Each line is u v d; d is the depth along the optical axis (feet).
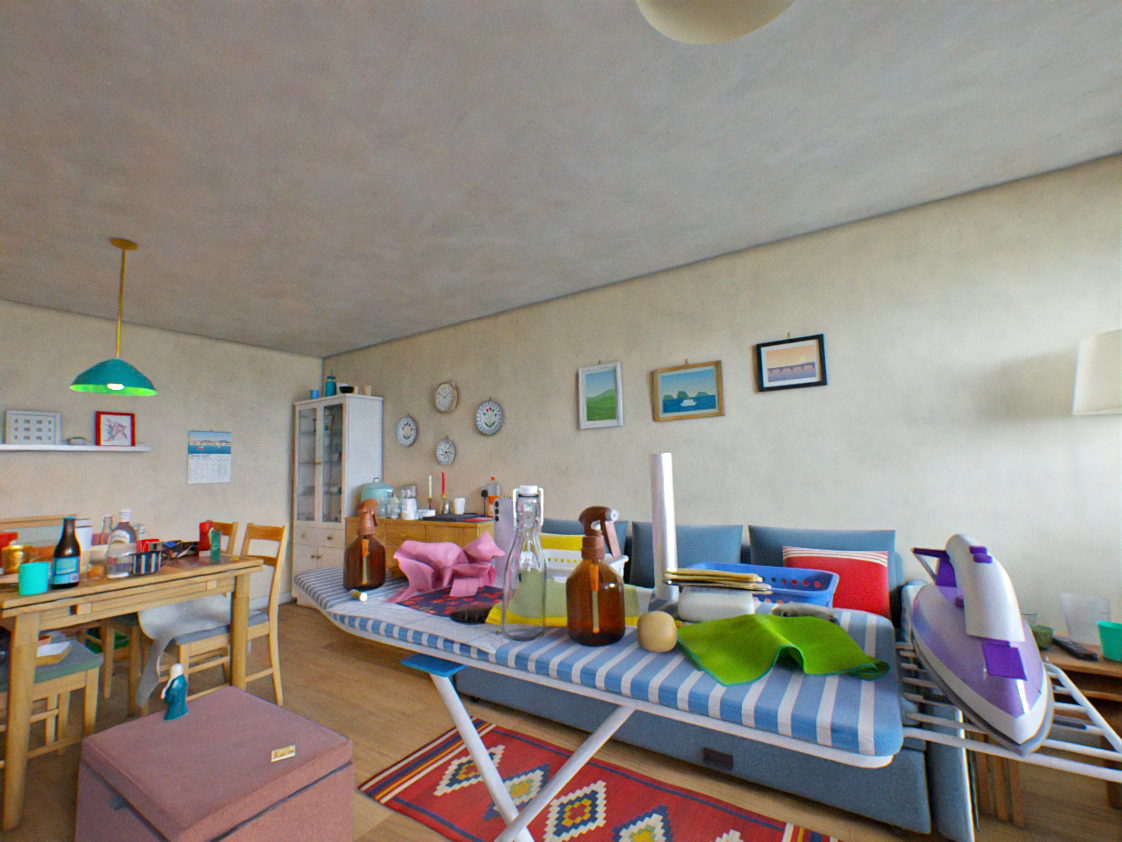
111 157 5.778
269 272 9.151
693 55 4.581
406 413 13.510
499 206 7.100
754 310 8.630
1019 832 4.785
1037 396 6.565
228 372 13.550
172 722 4.826
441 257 8.728
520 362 11.430
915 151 6.112
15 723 5.323
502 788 2.768
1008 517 6.647
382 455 13.961
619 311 10.092
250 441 13.893
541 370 11.085
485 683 7.494
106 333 11.443
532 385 11.197
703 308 9.132
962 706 1.518
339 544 12.937
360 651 10.215
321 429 13.724
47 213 6.934
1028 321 6.660
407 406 13.505
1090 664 4.756
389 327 12.807
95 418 11.172
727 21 3.287
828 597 5.409
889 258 7.579
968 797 2.021
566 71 4.723
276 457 14.459
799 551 6.954
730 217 7.614
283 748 4.269
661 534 2.763
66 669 5.854
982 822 4.930
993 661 1.406
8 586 5.895
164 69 4.563
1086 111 5.487
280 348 14.577
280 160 5.924
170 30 4.170
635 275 9.811
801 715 1.453
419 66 4.614
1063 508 6.363
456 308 11.474
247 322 12.051
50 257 8.283
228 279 9.416
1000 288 6.840
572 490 10.441
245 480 13.709
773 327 8.440
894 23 4.307
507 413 11.548
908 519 7.246
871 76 4.895
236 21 4.105
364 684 8.603
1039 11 4.232
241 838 3.645
